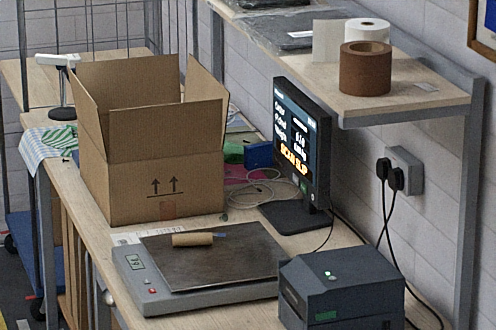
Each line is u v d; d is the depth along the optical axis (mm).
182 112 3728
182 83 5476
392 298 3133
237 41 4687
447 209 3235
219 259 3447
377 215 3664
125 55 5544
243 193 4029
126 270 3429
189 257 3458
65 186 4091
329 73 3096
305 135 3683
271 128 4443
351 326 3123
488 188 3018
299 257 3227
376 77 2923
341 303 3092
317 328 3094
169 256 3464
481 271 3103
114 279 3498
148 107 3685
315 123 3597
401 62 3175
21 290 5429
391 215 3567
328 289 3068
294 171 3811
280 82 3847
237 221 3844
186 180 3828
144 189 3794
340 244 3698
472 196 3038
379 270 3158
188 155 3802
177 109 3718
